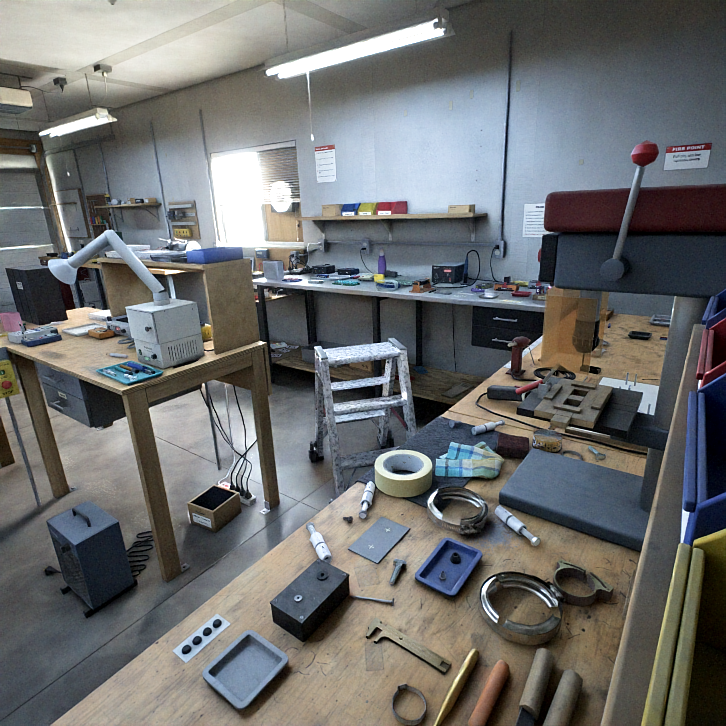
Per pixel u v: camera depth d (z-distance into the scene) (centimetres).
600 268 70.7
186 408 360.4
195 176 489.5
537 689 51.9
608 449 104.8
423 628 62.3
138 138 529.7
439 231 344.0
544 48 273.0
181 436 315.6
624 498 82.8
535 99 283.0
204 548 209.7
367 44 246.1
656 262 66.3
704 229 60.7
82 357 202.4
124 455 293.7
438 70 312.3
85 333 240.6
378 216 343.5
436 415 331.4
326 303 430.0
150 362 186.5
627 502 81.7
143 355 188.4
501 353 341.8
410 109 331.2
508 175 304.5
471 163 316.4
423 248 355.6
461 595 67.3
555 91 275.7
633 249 67.5
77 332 245.5
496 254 318.6
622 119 260.4
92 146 591.5
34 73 397.2
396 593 68.1
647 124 254.5
